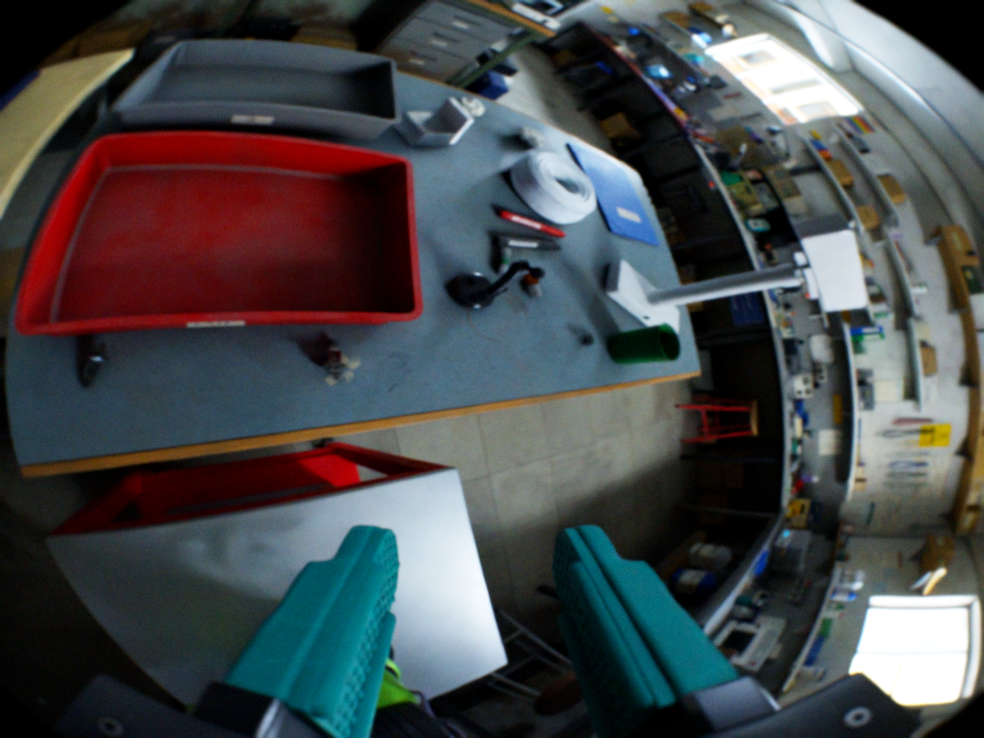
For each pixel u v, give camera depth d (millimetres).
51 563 403
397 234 346
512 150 530
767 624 1264
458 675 460
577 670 53
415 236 335
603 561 72
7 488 367
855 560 1511
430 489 483
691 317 2793
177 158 205
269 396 299
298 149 264
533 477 1526
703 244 2561
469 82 1149
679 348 584
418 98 409
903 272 1281
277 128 276
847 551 1546
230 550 314
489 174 488
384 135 375
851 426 1911
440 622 461
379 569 69
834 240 332
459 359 429
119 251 200
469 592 501
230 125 236
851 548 1676
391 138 382
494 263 476
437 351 412
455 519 502
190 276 250
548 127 620
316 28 643
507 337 478
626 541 1959
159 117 162
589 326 590
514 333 486
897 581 1052
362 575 65
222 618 280
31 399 150
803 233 357
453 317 429
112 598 198
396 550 94
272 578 335
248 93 240
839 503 1963
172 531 277
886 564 1280
